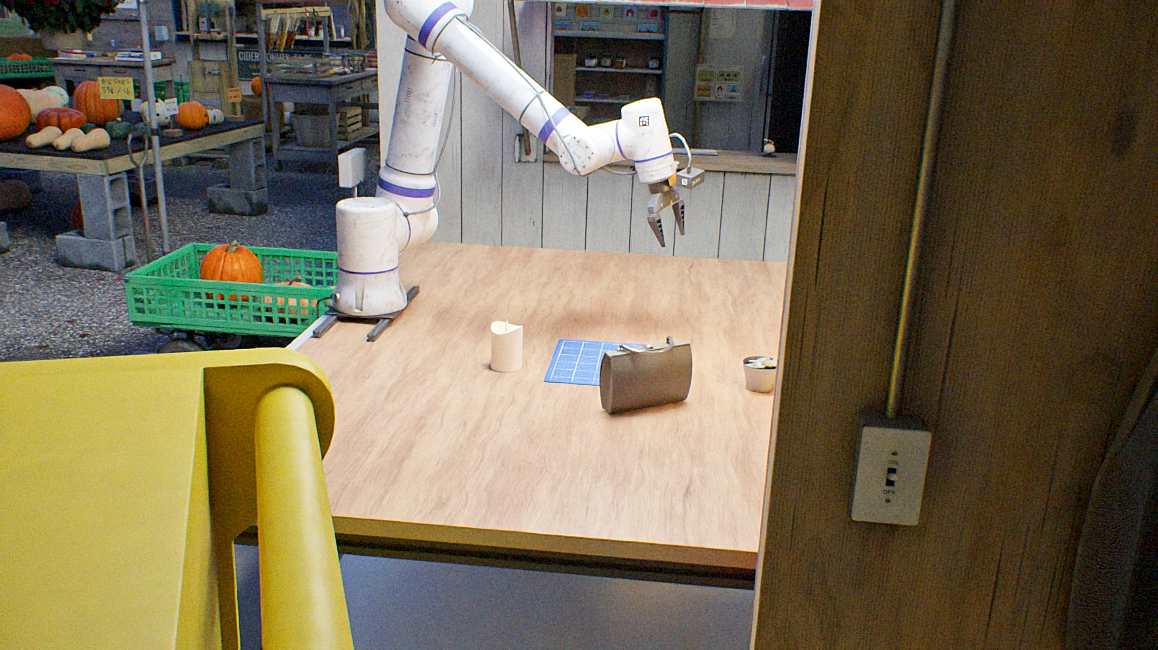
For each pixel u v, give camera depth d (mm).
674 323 2764
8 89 6177
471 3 2646
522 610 2555
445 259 3323
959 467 1187
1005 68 1044
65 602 734
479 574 2704
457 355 2474
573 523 1720
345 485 1822
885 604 1256
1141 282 1095
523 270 3226
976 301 1124
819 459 1206
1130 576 1186
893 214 1105
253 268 4385
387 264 2663
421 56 2604
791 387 1182
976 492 1195
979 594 1236
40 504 865
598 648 2419
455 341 2569
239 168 7523
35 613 720
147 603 738
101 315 5340
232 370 1198
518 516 1736
